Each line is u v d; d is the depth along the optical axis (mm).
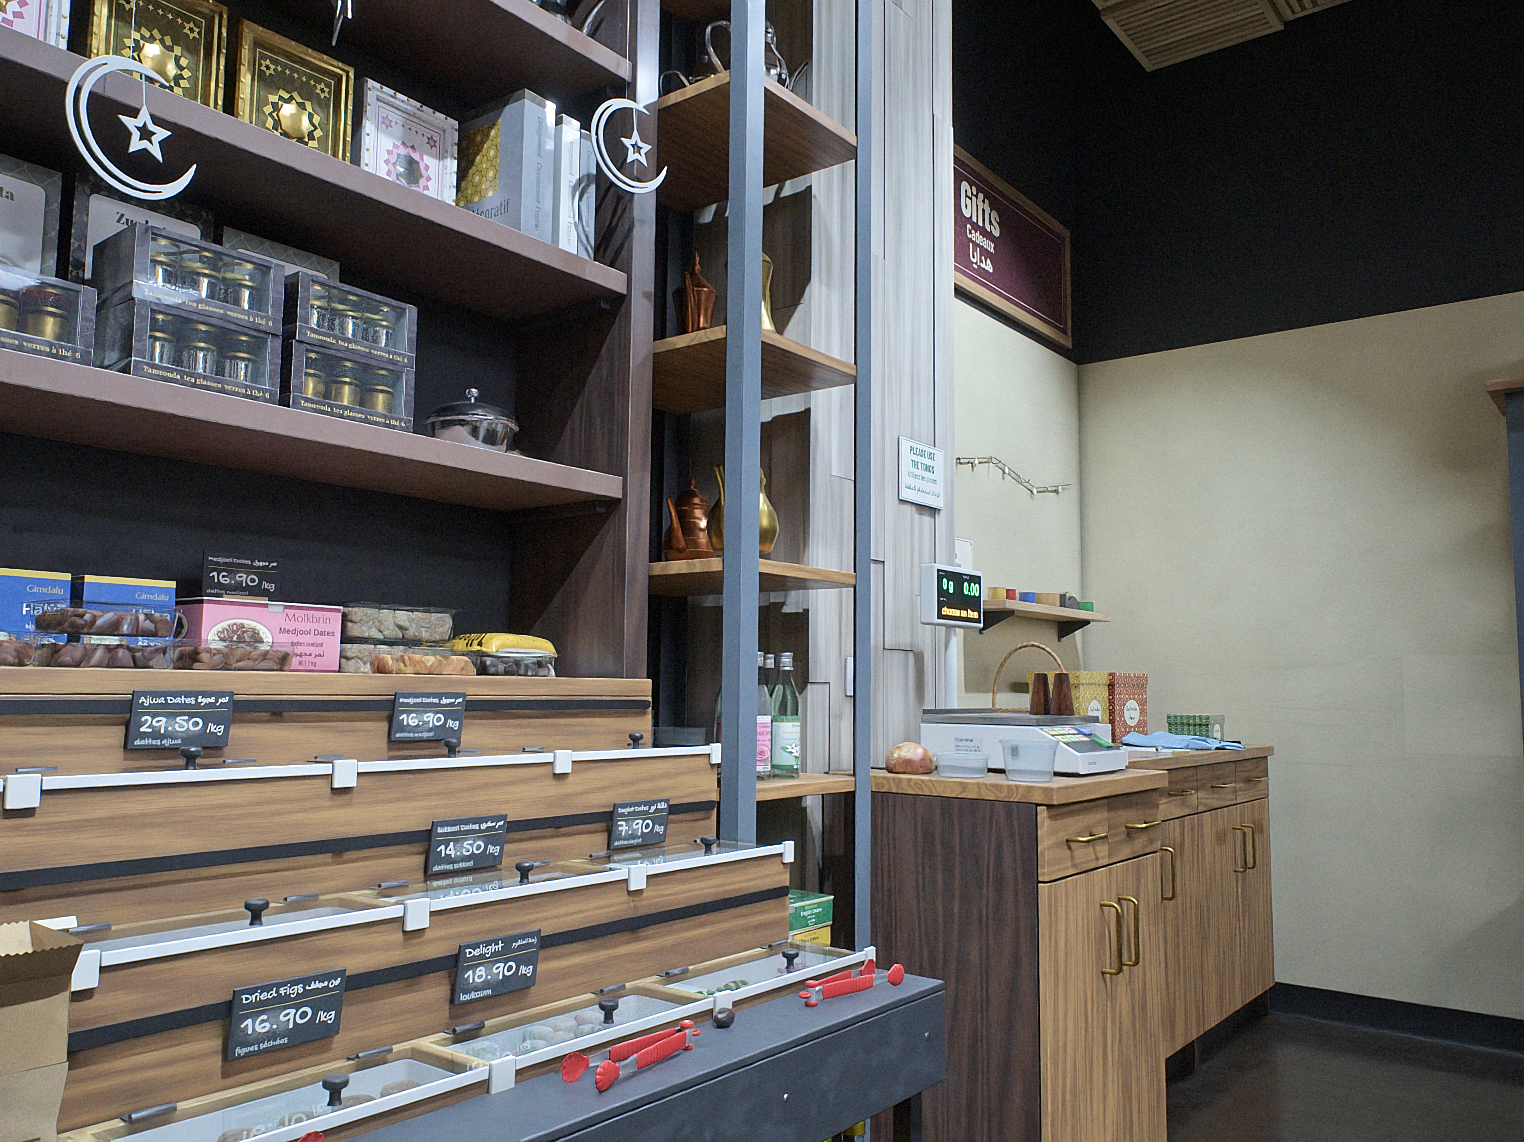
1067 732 2494
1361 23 4104
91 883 1185
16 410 1496
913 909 2318
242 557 1800
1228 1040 3676
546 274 2076
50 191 1579
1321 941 3941
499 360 2330
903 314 2853
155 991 1083
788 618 2523
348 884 1410
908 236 2891
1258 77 4308
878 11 2839
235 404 1575
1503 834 3651
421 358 2184
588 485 2078
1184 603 4315
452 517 2221
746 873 1762
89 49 1626
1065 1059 2179
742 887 1753
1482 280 3811
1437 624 3808
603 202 2243
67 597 1542
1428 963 3745
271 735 1503
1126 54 4633
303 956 1199
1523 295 3737
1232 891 3663
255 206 1795
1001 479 4068
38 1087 782
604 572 2158
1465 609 3764
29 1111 778
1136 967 2473
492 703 1768
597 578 2168
